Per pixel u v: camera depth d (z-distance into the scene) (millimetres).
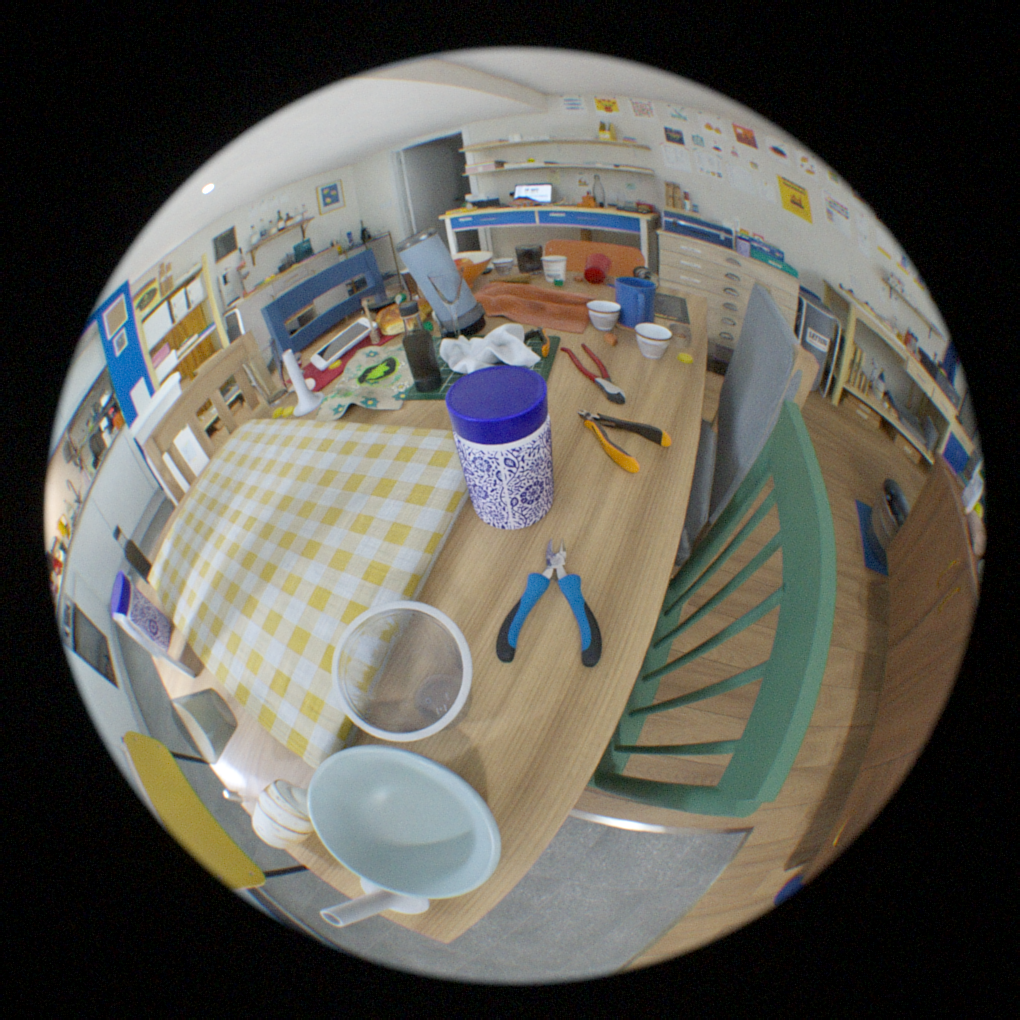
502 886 165
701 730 824
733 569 1126
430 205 2753
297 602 344
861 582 954
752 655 930
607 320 626
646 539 369
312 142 667
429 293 593
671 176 1440
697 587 512
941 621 231
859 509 1161
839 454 1396
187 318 1489
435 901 146
